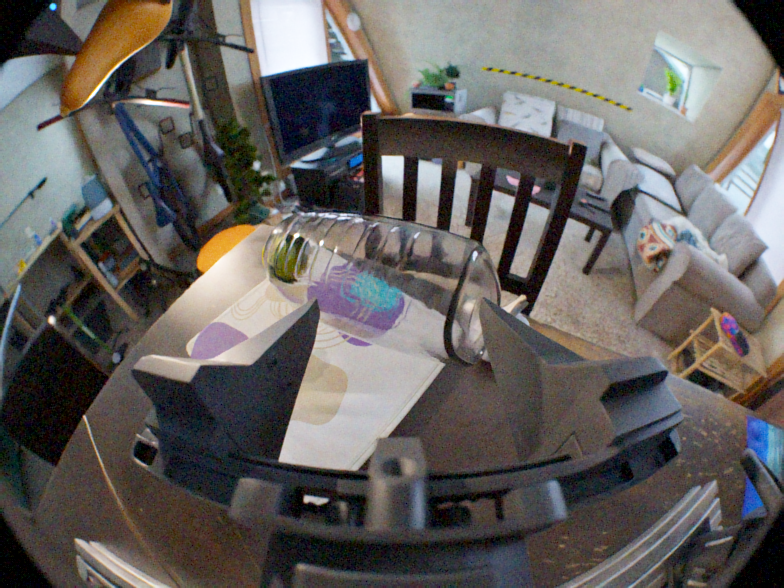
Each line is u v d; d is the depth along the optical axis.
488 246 1.766
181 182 1.638
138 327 1.411
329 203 2.154
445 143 0.441
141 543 0.106
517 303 0.214
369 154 0.474
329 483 0.054
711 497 0.068
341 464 0.192
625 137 1.864
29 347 0.200
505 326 0.097
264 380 0.081
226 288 0.339
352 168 2.259
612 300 1.390
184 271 1.704
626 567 0.070
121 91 0.565
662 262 1.038
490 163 0.438
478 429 0.209
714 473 0.099
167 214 1.085
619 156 1.556
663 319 1.077
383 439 0.056
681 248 0.862
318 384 0.242
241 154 1.374
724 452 0.107
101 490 0.128
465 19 1.581
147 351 0.268
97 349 1.258
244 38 1.219
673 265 0.924
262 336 0.090
